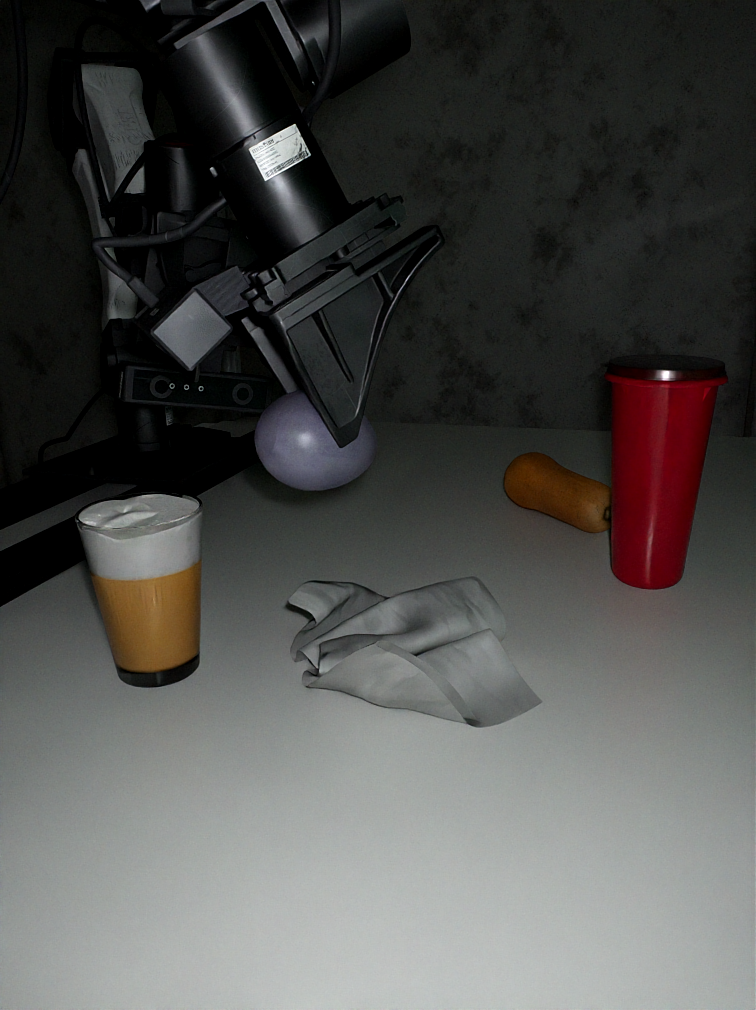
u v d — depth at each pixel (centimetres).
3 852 36.3
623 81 183.7
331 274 39.9
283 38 38.6
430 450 106.9
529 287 203.6
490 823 37.4
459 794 39.5
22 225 242.8
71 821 38.2
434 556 70.1
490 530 76.1
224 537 76.0
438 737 44.1
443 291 210.5
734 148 181.1
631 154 187.7
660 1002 28.4
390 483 92.3
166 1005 28.7
